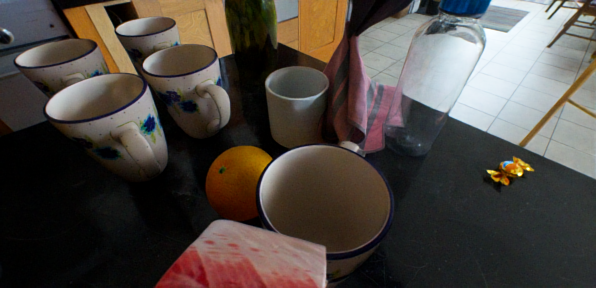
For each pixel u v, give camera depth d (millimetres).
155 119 266
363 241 183
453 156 330
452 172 311
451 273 225
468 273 225
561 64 2447
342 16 2162
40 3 933
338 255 125
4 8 880
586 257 235
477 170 313
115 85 276
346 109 283
